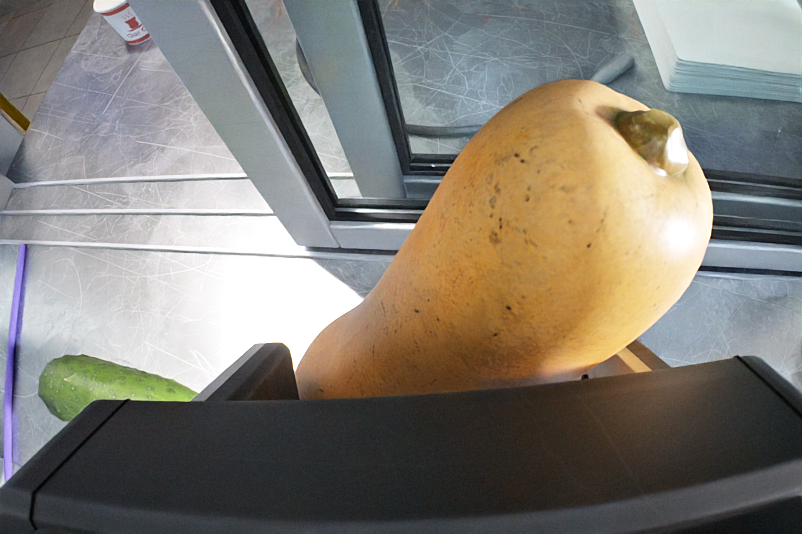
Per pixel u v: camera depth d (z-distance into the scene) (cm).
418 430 5.2
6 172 45.7
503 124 7.6
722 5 33.8
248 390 9.8
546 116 7.1
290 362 12.5
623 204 6.4
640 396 5.2
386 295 10.4
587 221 6.5
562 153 6.7
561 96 7.3
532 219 6.9
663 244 6.6
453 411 5.5
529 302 7.3
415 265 9.2
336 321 14.0
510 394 5.7
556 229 6.7
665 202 6.6
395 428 5.3
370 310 11.1
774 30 32.0
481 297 7.8
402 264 9.9
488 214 7.4
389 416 5.6
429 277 8.7
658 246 6.6
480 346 8.4
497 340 8.1
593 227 6.5
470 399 5.7
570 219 6.6
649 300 7.0
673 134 6.8
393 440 5.1
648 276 6.7
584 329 7.3
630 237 6.5
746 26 32.5
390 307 10.1
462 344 8.6
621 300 6.9
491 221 7.3
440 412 5.5
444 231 8.2
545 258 6.9
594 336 7.4
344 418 5.6
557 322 7.3
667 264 6.7
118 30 46.7
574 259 6.7
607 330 7.3
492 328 8.0
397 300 9.8
